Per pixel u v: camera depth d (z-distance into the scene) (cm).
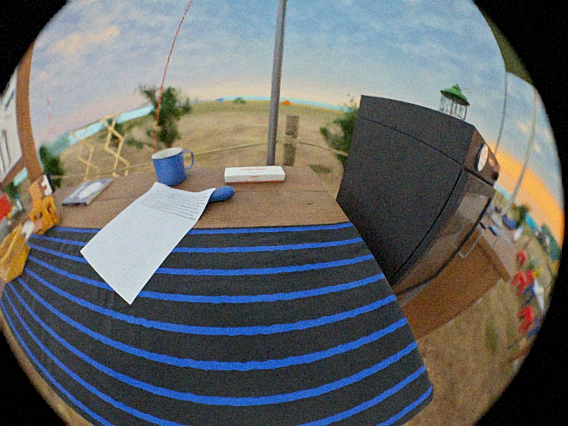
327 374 12.1
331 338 15.7
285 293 20.7
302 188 43.2
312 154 320.5
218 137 399.6
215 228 29.4
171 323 15.4
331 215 34.8
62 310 9.4
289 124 80.0
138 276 19.4
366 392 9.5
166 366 11.1
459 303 36.4
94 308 13.0
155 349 12.3
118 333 12.0
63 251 17.7
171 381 9.8
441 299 47.9
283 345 15.2
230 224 30.7
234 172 43.1
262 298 19.9
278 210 35.0
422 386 7.2
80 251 19.5
